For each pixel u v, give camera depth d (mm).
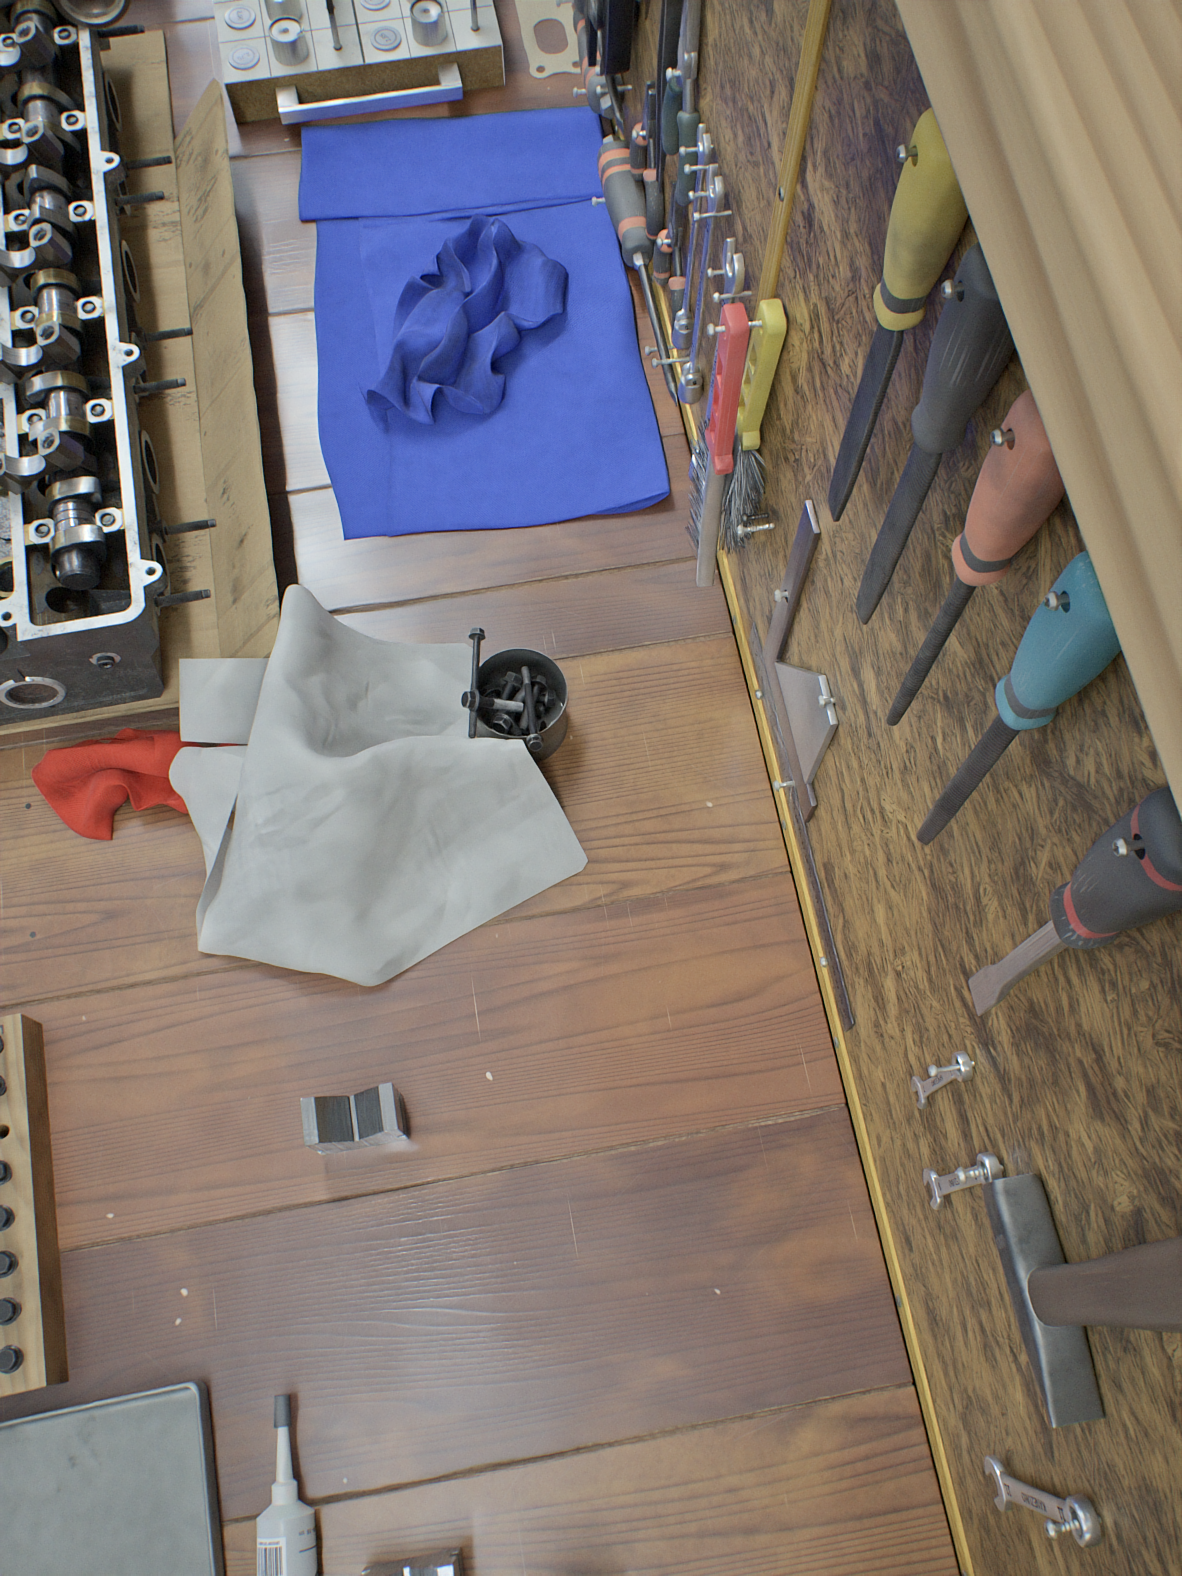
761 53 747
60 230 1035
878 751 742
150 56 1271
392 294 1184
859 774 788
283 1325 893
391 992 971
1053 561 485
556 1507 857
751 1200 924
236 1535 849
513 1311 897
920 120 479
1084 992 520
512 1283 904
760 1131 940
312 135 1230
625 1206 922
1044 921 548
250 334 1170
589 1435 872
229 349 1100
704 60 878
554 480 1120
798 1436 873
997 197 135
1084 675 447
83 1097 942
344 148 1234
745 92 792
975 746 548
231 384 1089
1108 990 498
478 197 1219
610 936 988
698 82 905
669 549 1101
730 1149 936
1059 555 480
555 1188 925
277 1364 884
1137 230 119
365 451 1129
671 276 1109
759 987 976
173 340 1158
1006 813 570
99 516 959
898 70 555
